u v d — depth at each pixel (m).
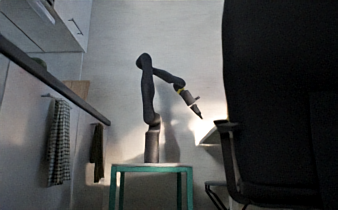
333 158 0.637
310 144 0.680
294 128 0.697
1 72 0.706
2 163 0.708
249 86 0.741
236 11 0.761
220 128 0.787
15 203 0.766
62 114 0.994
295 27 0.680
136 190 1.781
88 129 1.463
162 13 2.203
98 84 2.022
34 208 0.873
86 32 2.099
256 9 0.733
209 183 1.513
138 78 2.030
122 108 1.960
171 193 1.771
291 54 0.678
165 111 1.946
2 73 0.711
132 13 2.210
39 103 0.914
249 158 0.738
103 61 2.080
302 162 0.680
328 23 0.652
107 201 1.764
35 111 0.887
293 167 0.685
